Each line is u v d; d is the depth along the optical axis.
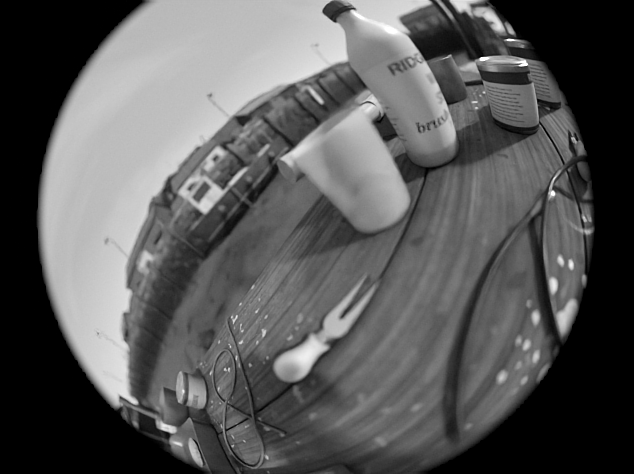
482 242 0.080
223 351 0.196
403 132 0.152
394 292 0.115
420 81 0.092
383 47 0.077
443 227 0.116
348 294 0.139
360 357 0.093
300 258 0.235
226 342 0.209
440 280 0.093
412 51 0.073
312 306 0.162
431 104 0.105
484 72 0.056
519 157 0.065
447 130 0.120
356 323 0.118
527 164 0.055
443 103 0.104
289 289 0.205
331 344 0.120
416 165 0.187
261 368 0.134
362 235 0.183
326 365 0.103
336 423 0.052
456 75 0.147
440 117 0.112
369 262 0.153
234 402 0.101
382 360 0.081
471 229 0.093
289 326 0.161
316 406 0.073
